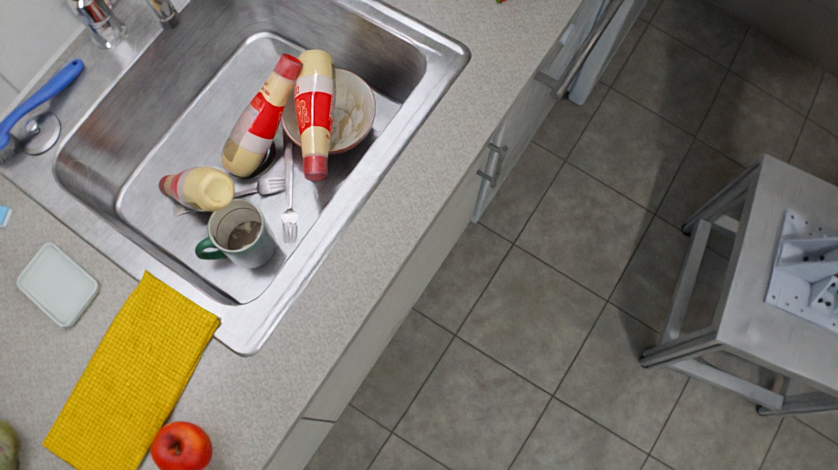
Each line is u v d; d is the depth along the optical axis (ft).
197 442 2.181
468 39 2.879
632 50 6.318
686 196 5.842
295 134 3.209
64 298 2.478
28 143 2.668
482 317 5.479
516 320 5.474
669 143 6.005
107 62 2.823
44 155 2.677
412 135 2.717
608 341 5.426
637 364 5.367
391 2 2.937
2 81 2.627
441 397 5.271
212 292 2.764
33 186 2.629
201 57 3.256
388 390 5.283
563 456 5.132
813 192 4.201
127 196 3.223
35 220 2.592
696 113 6.113
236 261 2.984
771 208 4.158
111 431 2.321
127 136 3.068
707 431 5.193
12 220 2.591
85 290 2.490
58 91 2.731
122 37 2.844
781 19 6.140
